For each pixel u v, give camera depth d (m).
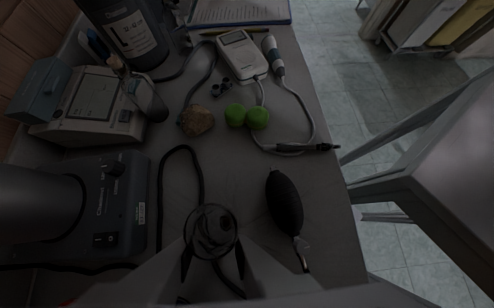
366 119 1.147
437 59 1.283
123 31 0.207
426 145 0.179
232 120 0.201
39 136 0.188
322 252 0.166
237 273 0.167
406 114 1.134
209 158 0.211
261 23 0.290
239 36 0.247
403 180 0.161
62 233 0.153
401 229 0.898
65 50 0.240
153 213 0.195
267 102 0.231
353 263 0.159
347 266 0.159
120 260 0.180
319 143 0.205
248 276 0.072
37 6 0.213
